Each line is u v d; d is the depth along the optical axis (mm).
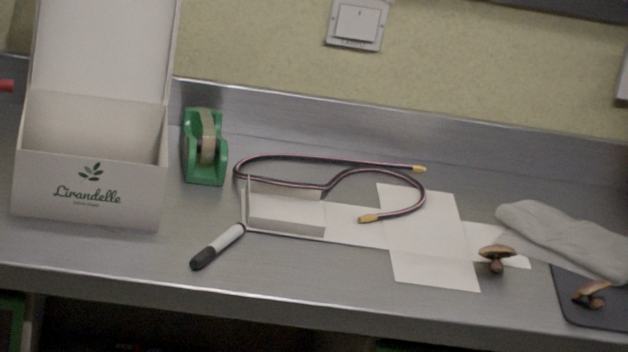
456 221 2311
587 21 2392
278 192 2275
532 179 2492
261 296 2030
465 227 2300
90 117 2255
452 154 2476
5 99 2401
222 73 2414
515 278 2191
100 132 2267
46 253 2028
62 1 2214
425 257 2196
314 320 2050
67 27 2220
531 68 2428
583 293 2115
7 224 2076
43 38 2218
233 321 2599
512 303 2127
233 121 2434
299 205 2264
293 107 2427
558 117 2471
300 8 2366
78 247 2056
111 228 2116
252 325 2605
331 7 2361
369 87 2434
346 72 2420
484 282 2165
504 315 2095
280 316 2045
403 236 2239
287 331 2613
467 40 2401
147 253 2074
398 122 2446
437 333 2067
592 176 2505
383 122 2445
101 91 2239
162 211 2183
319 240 2189
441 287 2130
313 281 2086
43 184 2080
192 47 2390
